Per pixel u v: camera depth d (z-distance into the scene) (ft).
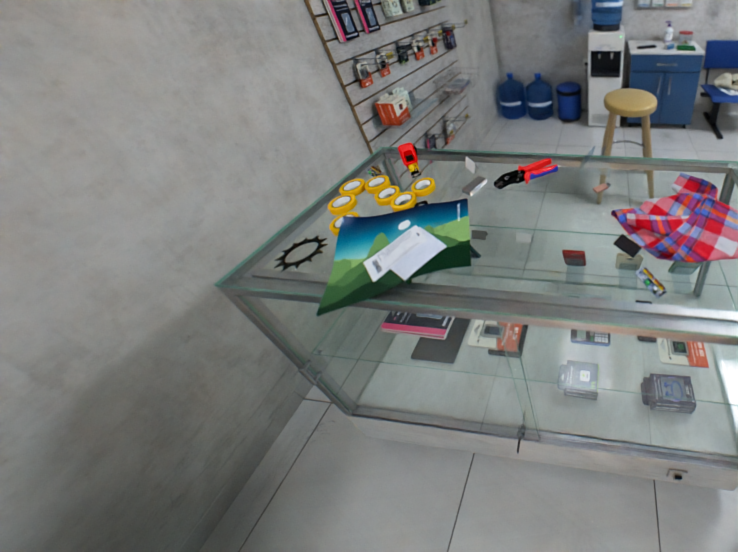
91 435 2.180
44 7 1.954
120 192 2.282
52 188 2.000
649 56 8.282
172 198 2.559
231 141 2.955
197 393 2.752
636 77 8.614
